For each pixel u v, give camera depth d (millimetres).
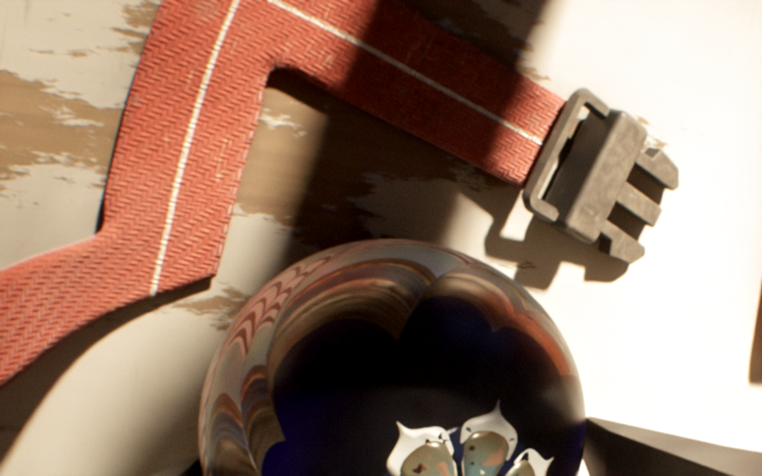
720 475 94
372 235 152
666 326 205
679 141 181
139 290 128
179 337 139
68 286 115
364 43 129
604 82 163
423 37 135
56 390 130
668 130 177
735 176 195
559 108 153
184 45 112
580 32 154
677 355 213
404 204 152
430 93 141
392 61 134
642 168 170
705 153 186
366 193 147
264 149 132
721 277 208
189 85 116
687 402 223
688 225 194
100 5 106
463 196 158
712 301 211
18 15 99
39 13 101
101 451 140
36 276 107
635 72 165
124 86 114
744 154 193
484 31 143
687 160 184
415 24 133
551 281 180
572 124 151
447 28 139
